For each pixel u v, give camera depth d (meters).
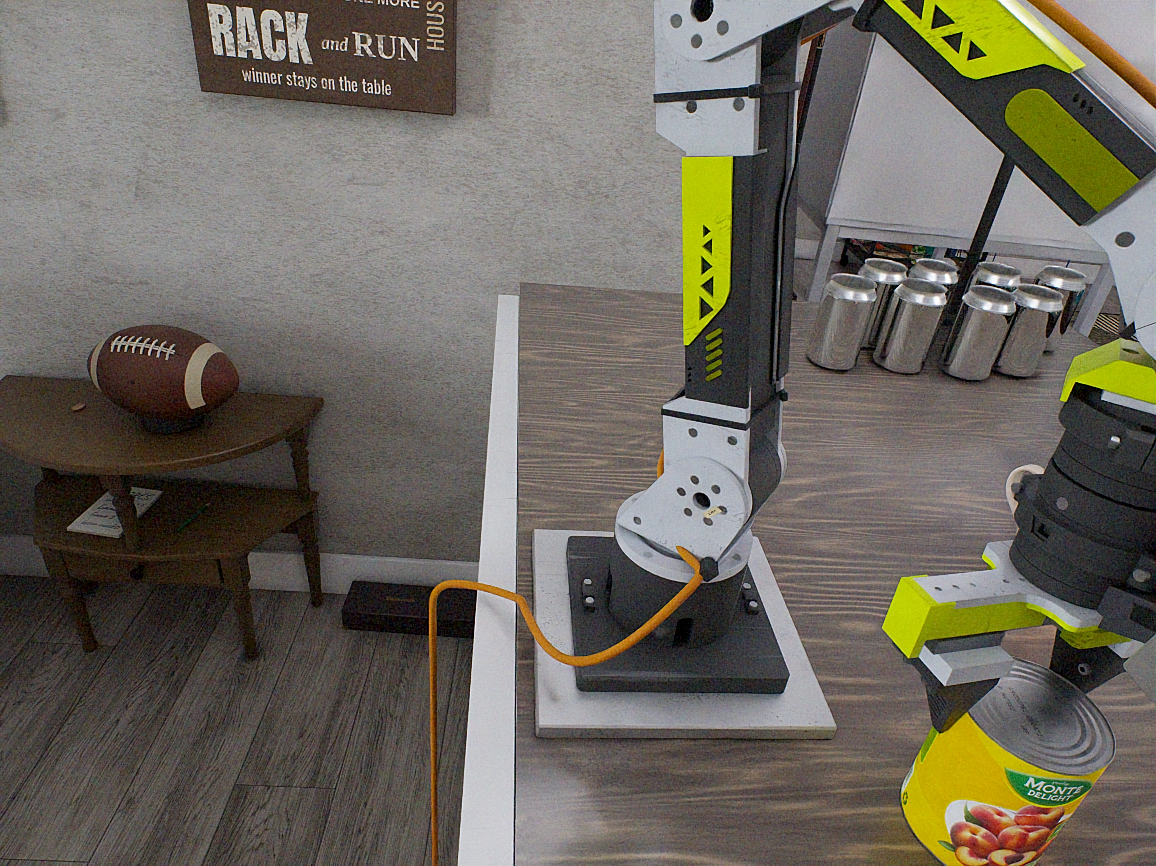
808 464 0.784
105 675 1.552
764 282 0.414
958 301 1.178
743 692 0.501
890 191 1.877
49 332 1.463
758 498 0.454
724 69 0.355
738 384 0.411
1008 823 0.392
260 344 1.483
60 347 1.480
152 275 1.406
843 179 1.864
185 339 1.307
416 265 1.404
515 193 1.338
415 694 1.583
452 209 1.351
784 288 0.428
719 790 0.453
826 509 0.717
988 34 0.288
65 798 1.326
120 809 1.319
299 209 1.347
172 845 1.275
